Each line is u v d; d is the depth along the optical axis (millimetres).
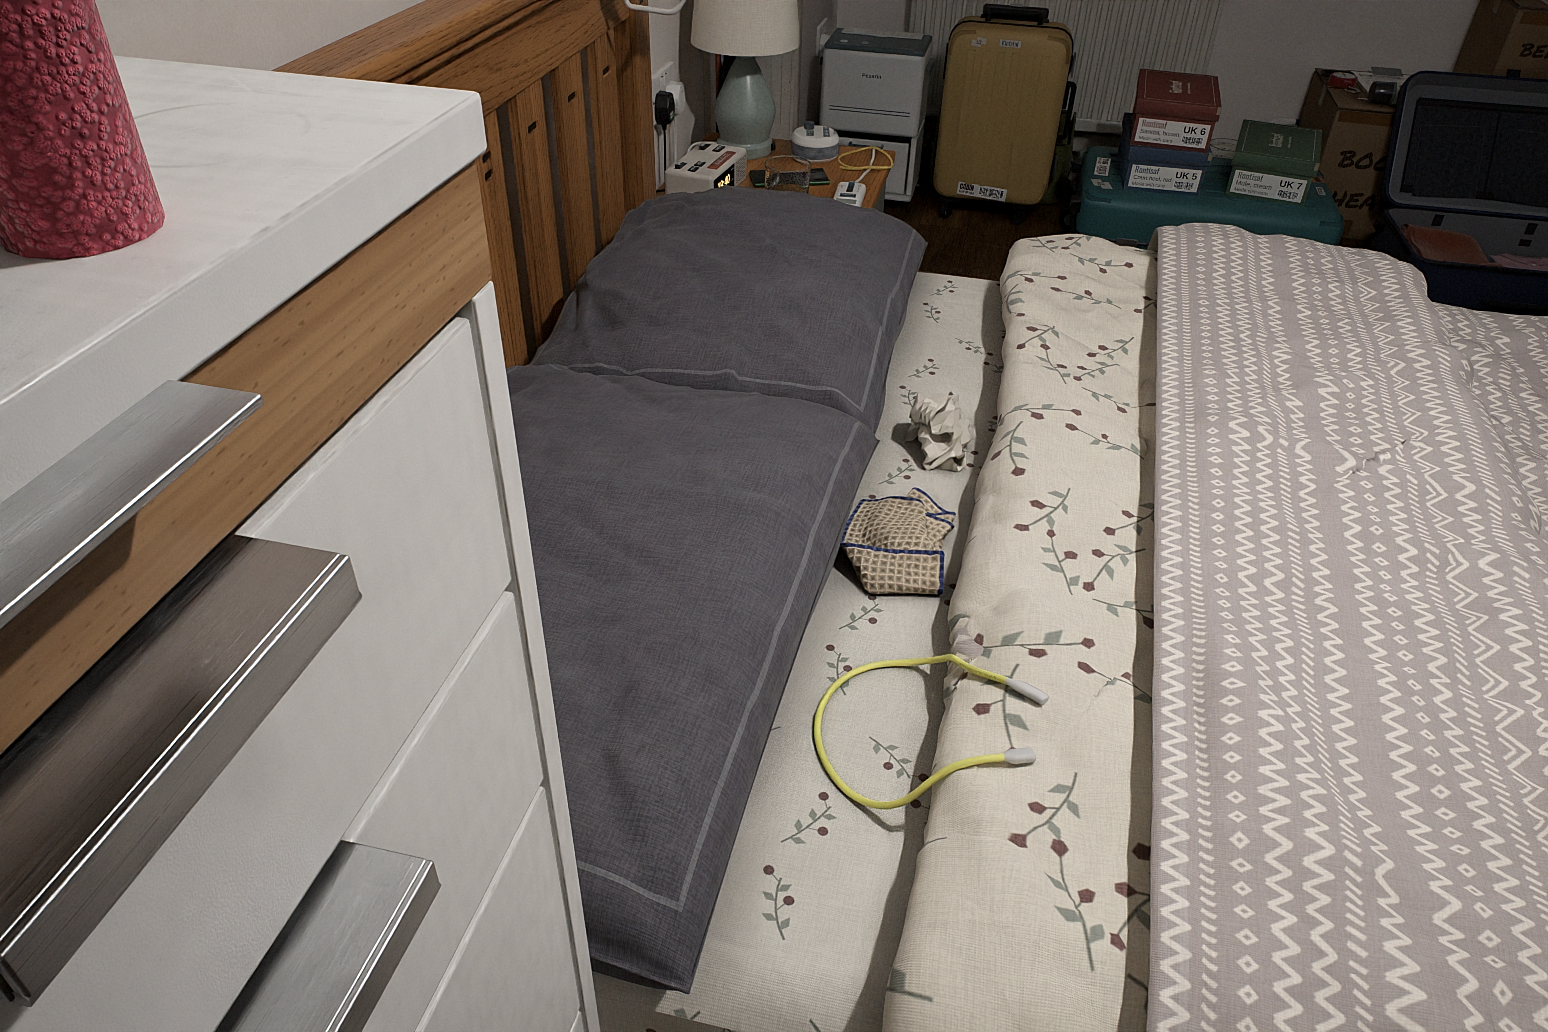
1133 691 957
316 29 1080
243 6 977
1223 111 3713
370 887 333
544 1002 573
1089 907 786
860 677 1078
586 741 832
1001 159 3284
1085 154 3240
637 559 993
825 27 3591
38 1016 230
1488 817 817
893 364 1574
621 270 1459
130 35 860
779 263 1462
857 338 1371
